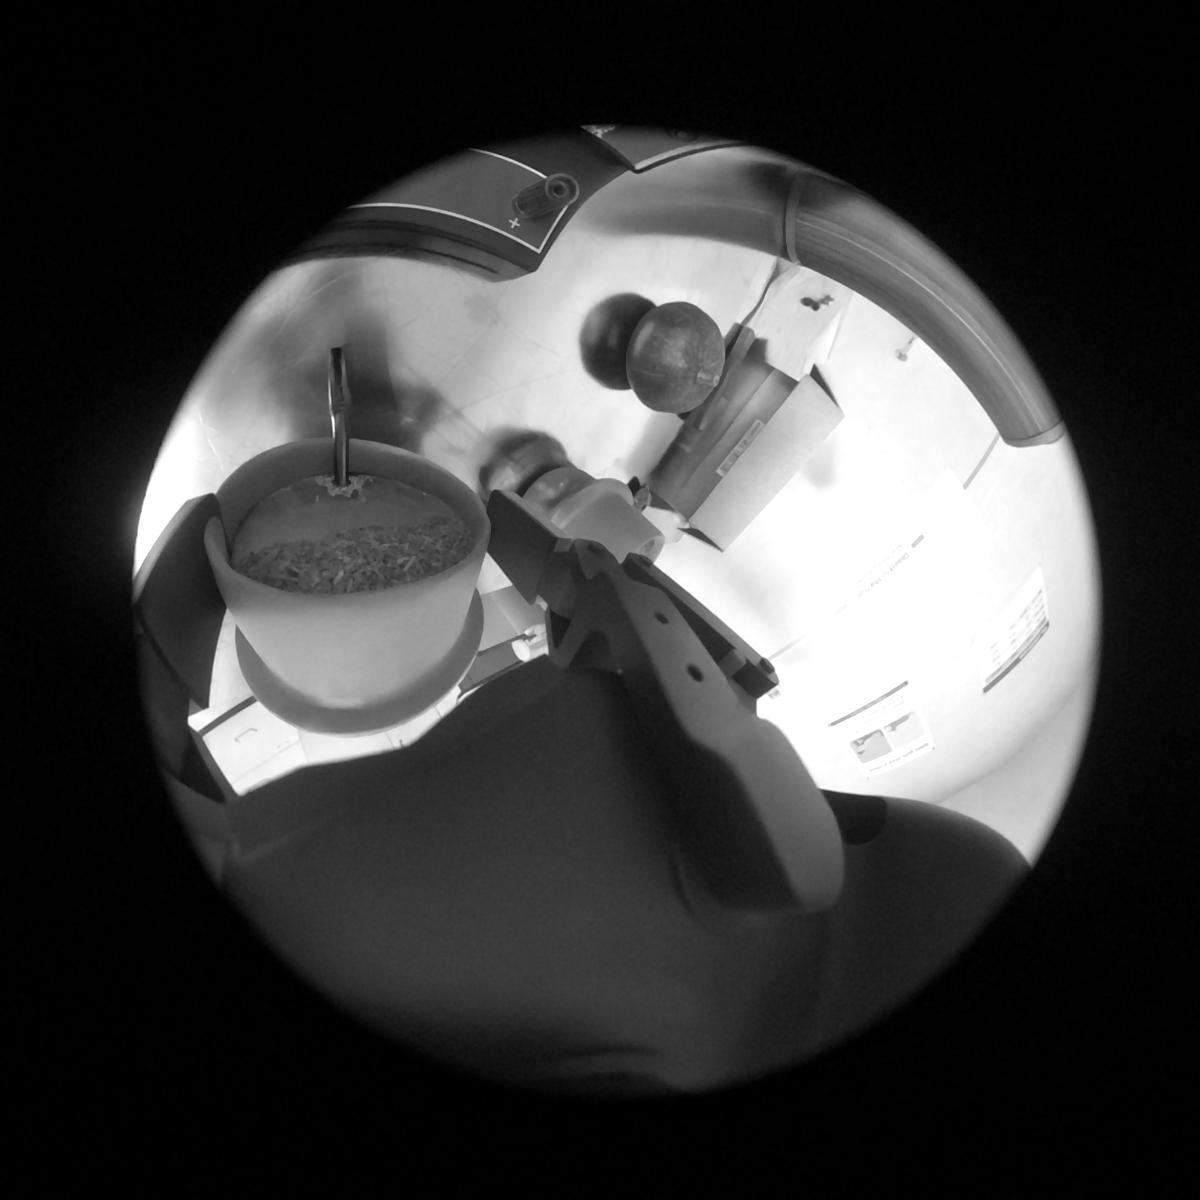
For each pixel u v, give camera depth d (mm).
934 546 248
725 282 51
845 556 425
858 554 400
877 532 349
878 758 465
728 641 50
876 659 434
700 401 104
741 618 665
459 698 359
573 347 68
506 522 57
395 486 53
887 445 248
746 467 250
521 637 461
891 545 333
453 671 65
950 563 222
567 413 104
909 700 371
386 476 51
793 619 568
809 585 510
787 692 647
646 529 121
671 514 407
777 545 528
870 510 343
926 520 245
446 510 67
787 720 675
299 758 280
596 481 114
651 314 57
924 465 198
